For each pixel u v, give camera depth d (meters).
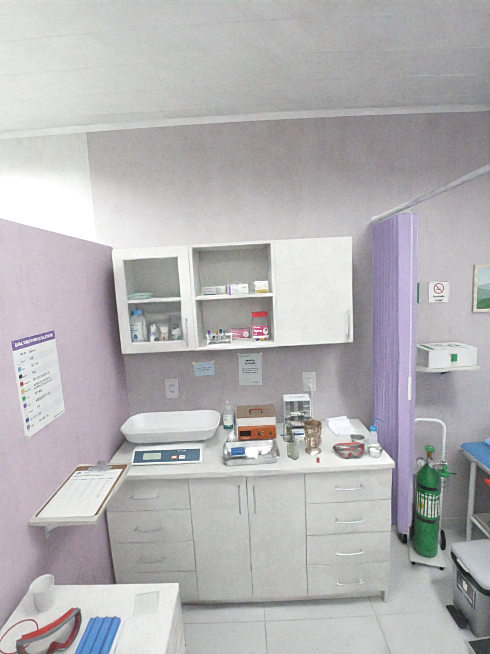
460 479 2.216
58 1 1.059
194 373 2.130
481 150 1.938
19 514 1.092
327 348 2.103
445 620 1.650
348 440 1.871
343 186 1.972
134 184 1.979
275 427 1.917
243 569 1.725
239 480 1.657
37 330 1.253
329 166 1.958
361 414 2.159
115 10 1.115
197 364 2.121
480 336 2.086
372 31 1.279
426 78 1.612
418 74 1.577
